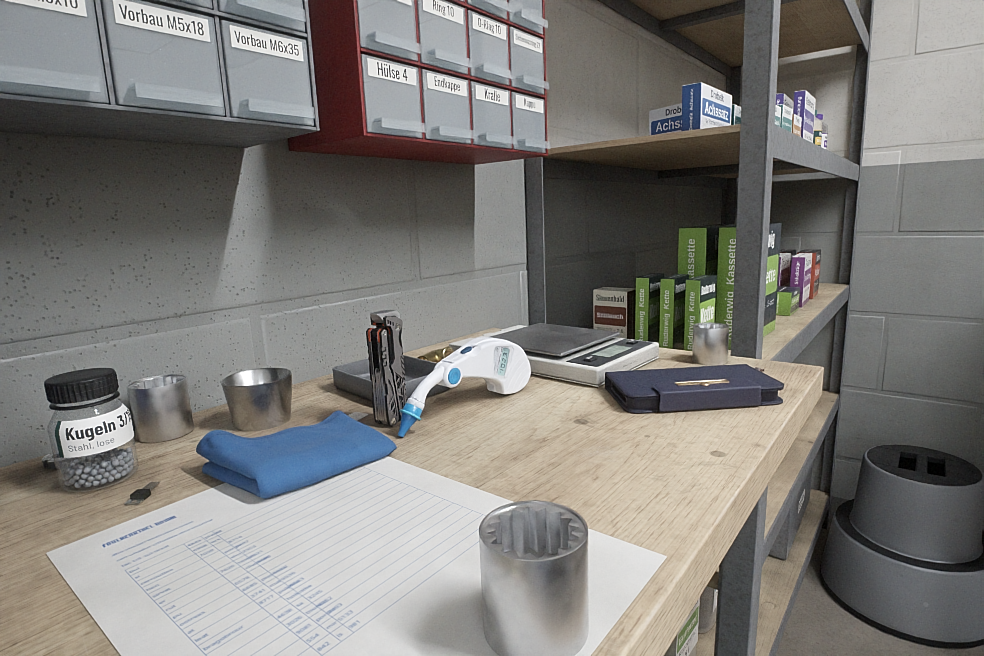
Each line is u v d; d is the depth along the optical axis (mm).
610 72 1186
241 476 388
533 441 458
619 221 1285
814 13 1316
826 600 1511
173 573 297
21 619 264
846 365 1773
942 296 1584
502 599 224
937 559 1343
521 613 221
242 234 590
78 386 384
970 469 1393
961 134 1492
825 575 1558
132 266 510
